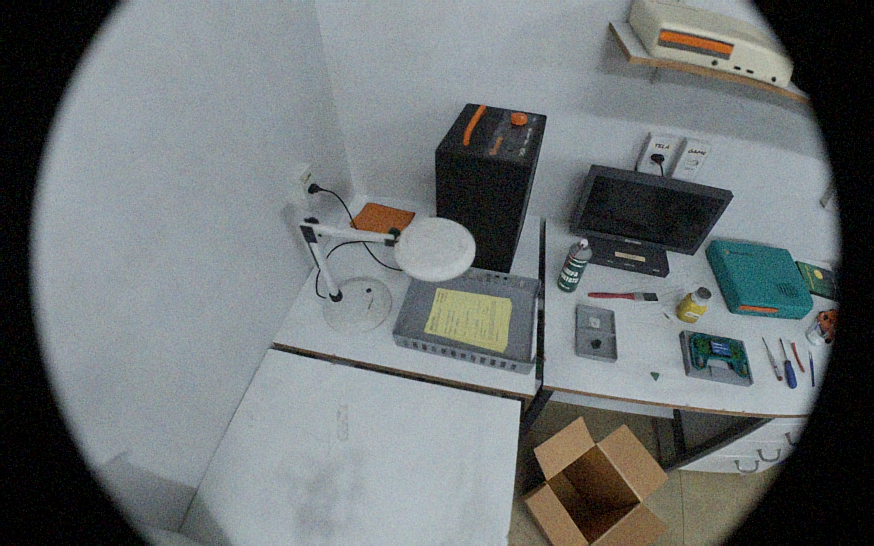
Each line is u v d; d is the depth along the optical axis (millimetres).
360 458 723
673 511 1219
